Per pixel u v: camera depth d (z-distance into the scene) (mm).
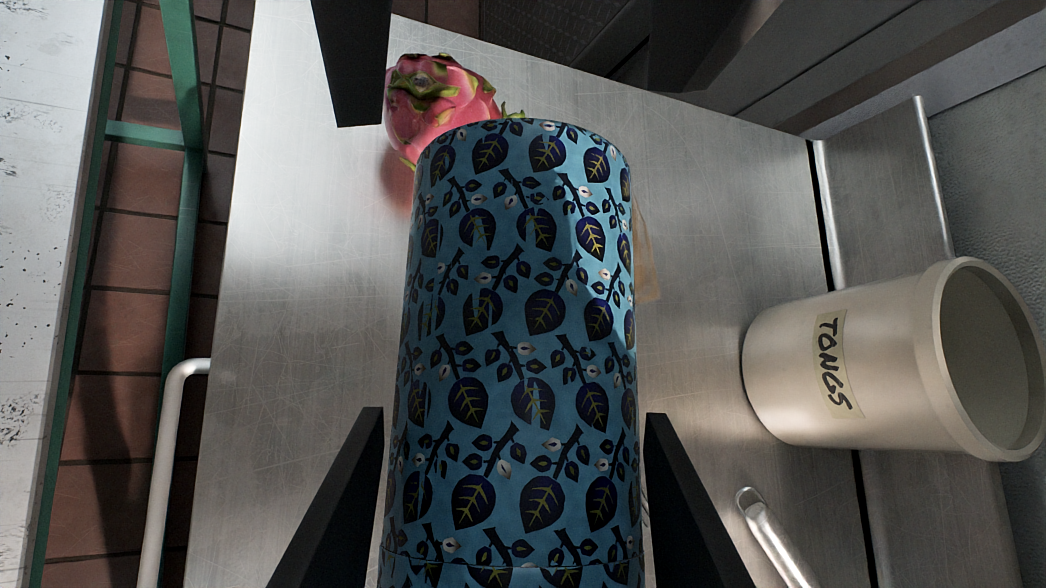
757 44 780
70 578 934
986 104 524
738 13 93
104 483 981
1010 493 479
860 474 545
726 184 552
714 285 515
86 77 316
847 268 592
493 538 111
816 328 445
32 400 275
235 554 309
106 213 1071
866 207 580
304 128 379
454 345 126
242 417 325
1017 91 503
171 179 1134
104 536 965
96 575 949
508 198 133
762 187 576
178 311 971
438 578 112
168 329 958
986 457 369
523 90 468
